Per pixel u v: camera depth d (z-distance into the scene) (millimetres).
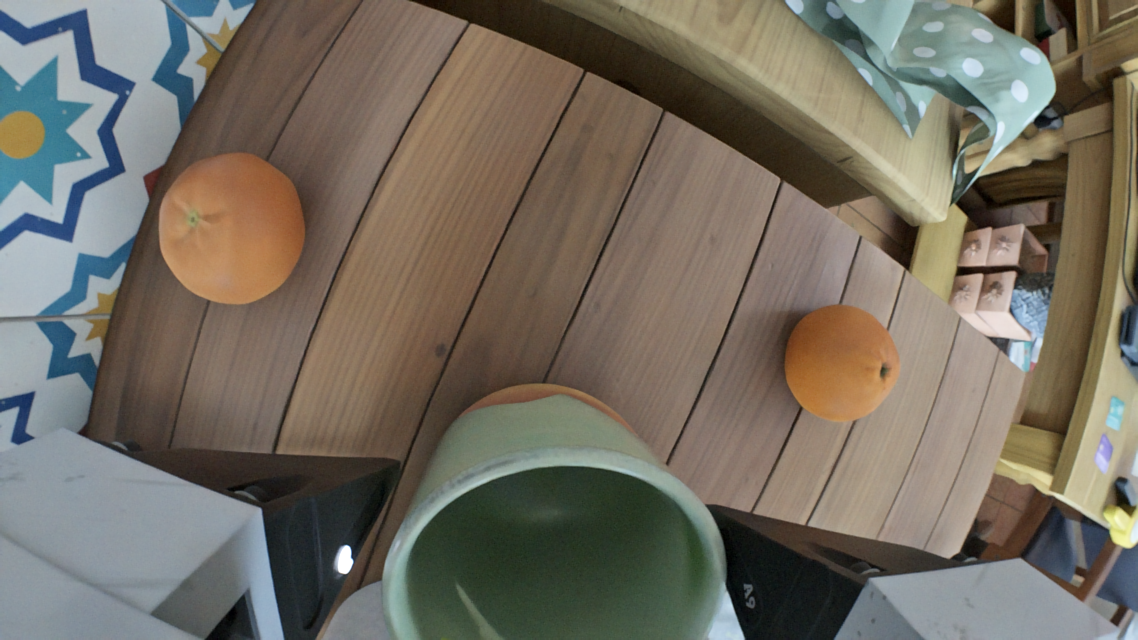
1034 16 761
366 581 184
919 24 207
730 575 90
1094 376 447
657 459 101
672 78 249
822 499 216
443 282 186
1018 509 1434
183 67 144
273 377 176
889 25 173
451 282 186
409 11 178
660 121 198
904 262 1252
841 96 211
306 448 179
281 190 143
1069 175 589
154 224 164
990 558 903
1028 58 165
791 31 206
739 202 203
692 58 216
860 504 221
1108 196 500
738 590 84
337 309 180
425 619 95
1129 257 450
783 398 209
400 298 183
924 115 221
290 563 52
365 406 182
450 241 186
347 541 76
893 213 1241
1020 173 965
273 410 176
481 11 251
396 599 81
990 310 937
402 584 84
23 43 74
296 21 171
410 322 184
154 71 130
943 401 229
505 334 190
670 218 199
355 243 180
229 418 173
